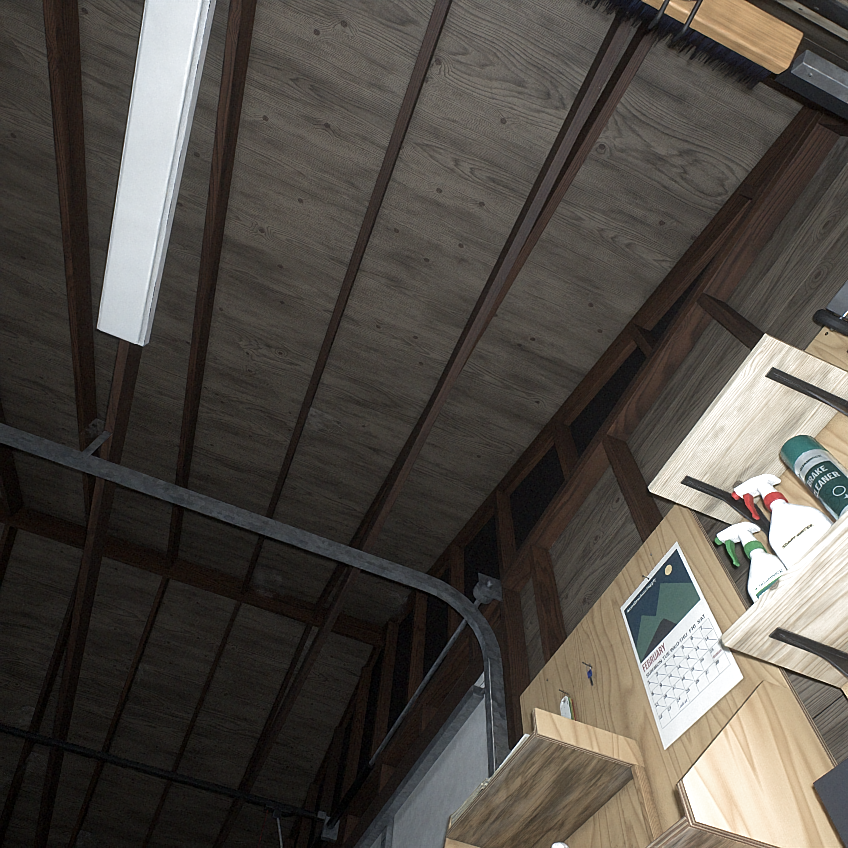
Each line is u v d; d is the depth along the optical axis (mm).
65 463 2293
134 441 3788
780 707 1056
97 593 4811
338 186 2381
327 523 4083
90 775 5228
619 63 1909
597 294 2529
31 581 4752
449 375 2275
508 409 3073
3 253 2897
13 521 4425
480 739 2274
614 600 1773
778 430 1271
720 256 1968
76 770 5207
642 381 2162
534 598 2539
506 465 3375
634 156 2123
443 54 1998
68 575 4758
